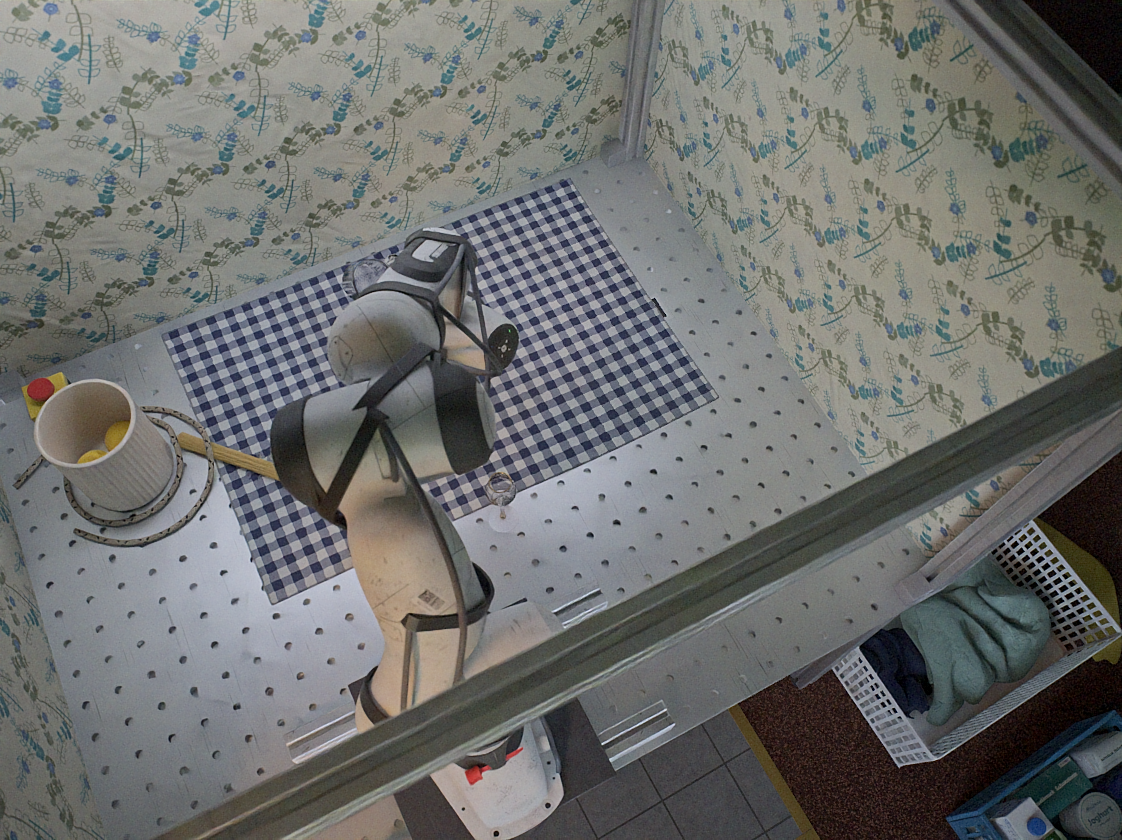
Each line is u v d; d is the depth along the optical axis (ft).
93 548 5.103
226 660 4.868
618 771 7.131
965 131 3.666
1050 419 2.505
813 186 4.748
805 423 5.569
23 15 3.827
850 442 5.465
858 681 7.111
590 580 5.115
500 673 2.172
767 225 5.309
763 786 7.116
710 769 7.157
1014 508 4.181
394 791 2.151
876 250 4.495
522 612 3.626
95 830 4.401
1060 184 3.358
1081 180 3.269
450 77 5.197
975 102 3.559
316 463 2.980
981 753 7.268
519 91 5.538
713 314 5.877
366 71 4.891
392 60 4.912
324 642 4.925
